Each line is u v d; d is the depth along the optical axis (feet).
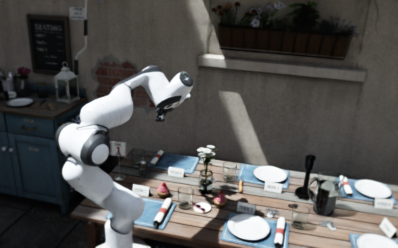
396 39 7.529
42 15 9.129
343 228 5.540
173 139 9.601
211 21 8.284
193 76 8.853
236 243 5.116
